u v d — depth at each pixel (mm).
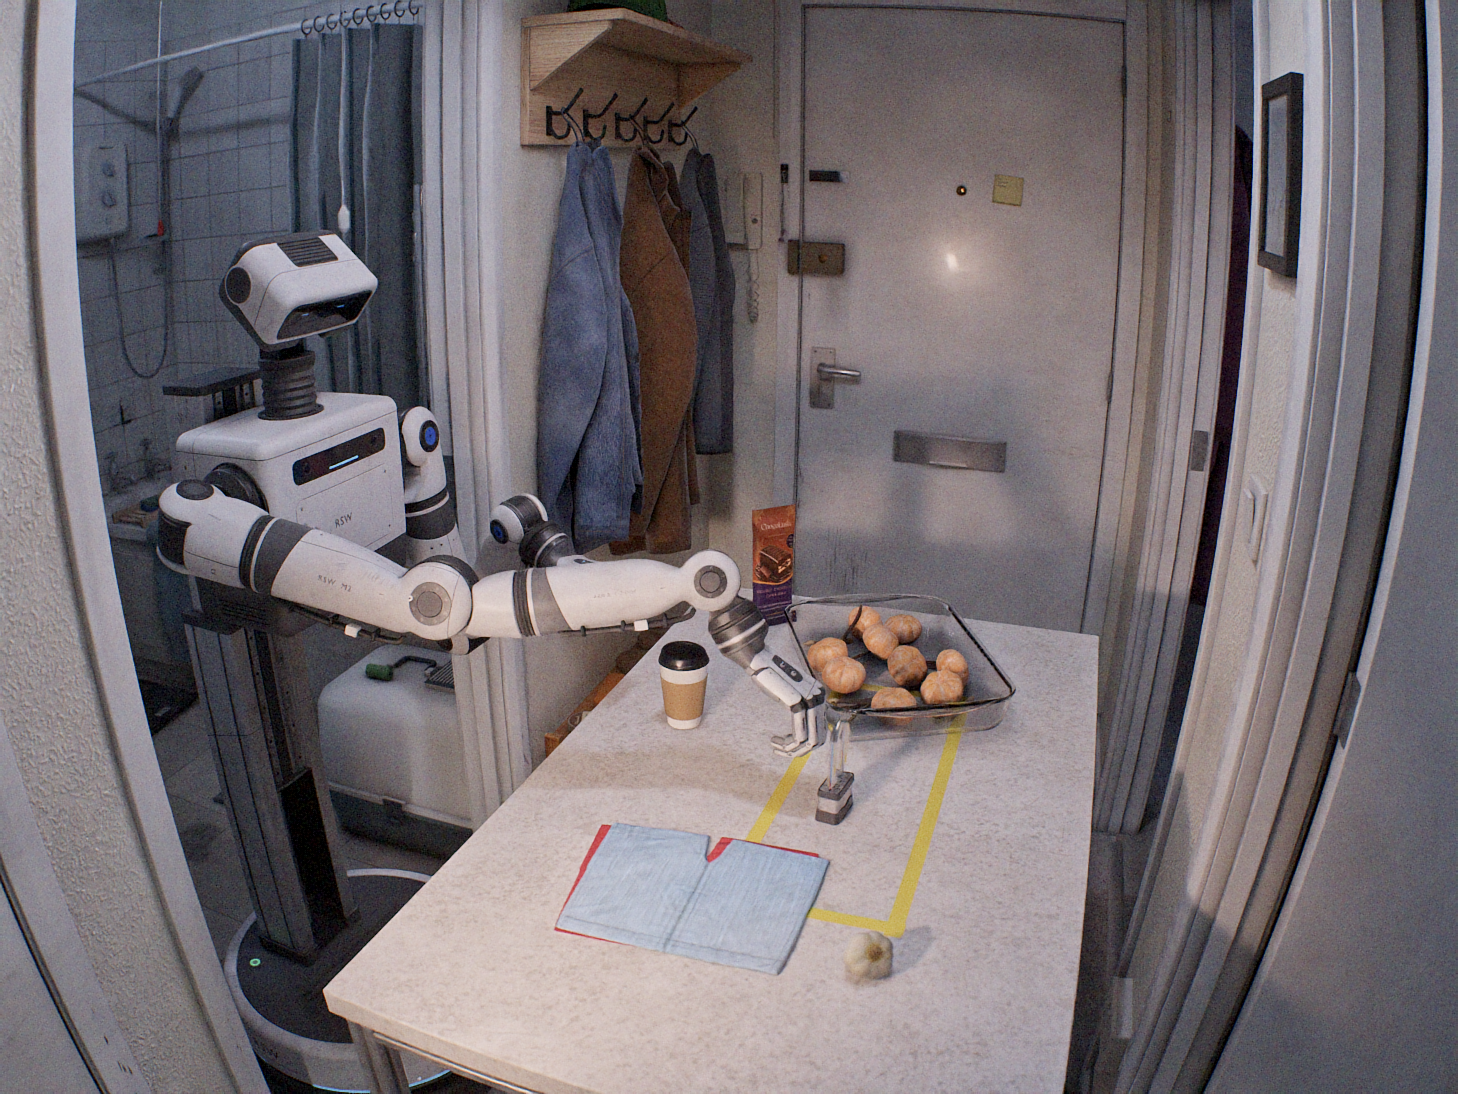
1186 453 2110
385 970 926
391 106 2430
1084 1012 1872
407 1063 1496
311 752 1633
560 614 1161
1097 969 1991
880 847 1137
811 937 994
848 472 2916
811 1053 842
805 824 1182
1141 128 2343
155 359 3447
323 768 1666
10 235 811
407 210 2555
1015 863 1097
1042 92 2411
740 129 2690
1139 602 2265
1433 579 881
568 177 1799
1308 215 886
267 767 1530
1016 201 2529
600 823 1182
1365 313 863
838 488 2940
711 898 1048
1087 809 1189
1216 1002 1167
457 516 1864
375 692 2327
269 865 1583
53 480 919
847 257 2720
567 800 1225
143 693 3024
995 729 1380
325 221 2534
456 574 1157
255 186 3221
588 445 1919
